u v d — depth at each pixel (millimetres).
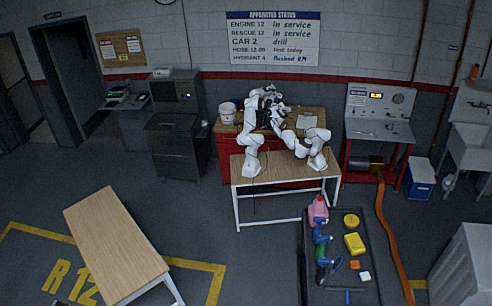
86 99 4902
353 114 3518
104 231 2504
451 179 3510
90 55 4854
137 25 3303
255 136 2801
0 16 3385
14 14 3351
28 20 3397
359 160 3726
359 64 3181
